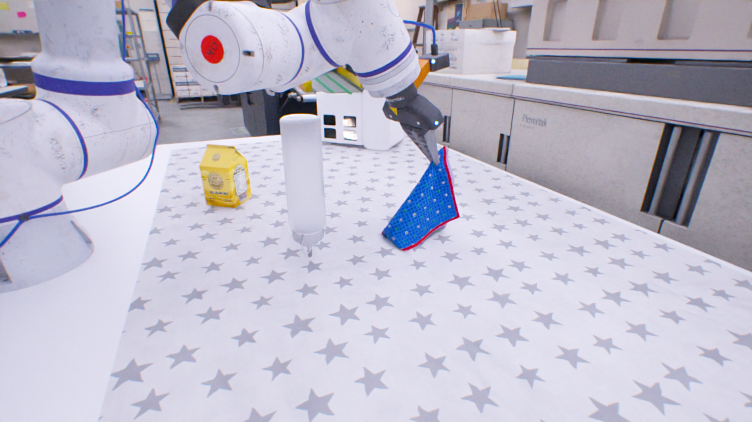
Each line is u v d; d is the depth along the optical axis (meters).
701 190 0.799
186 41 0.430
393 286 0.633
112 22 0.705
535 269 0.685
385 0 0.518
